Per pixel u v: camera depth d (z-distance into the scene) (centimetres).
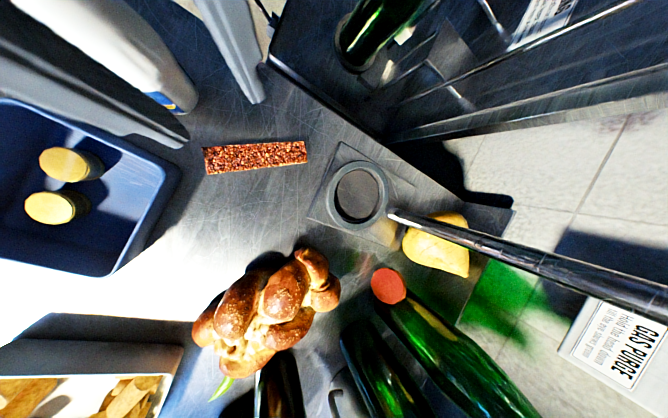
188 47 19.9
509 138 41.8
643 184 25.5
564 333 26.7
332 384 39.1
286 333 24.4
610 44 23.0
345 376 38.6
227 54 8.1
